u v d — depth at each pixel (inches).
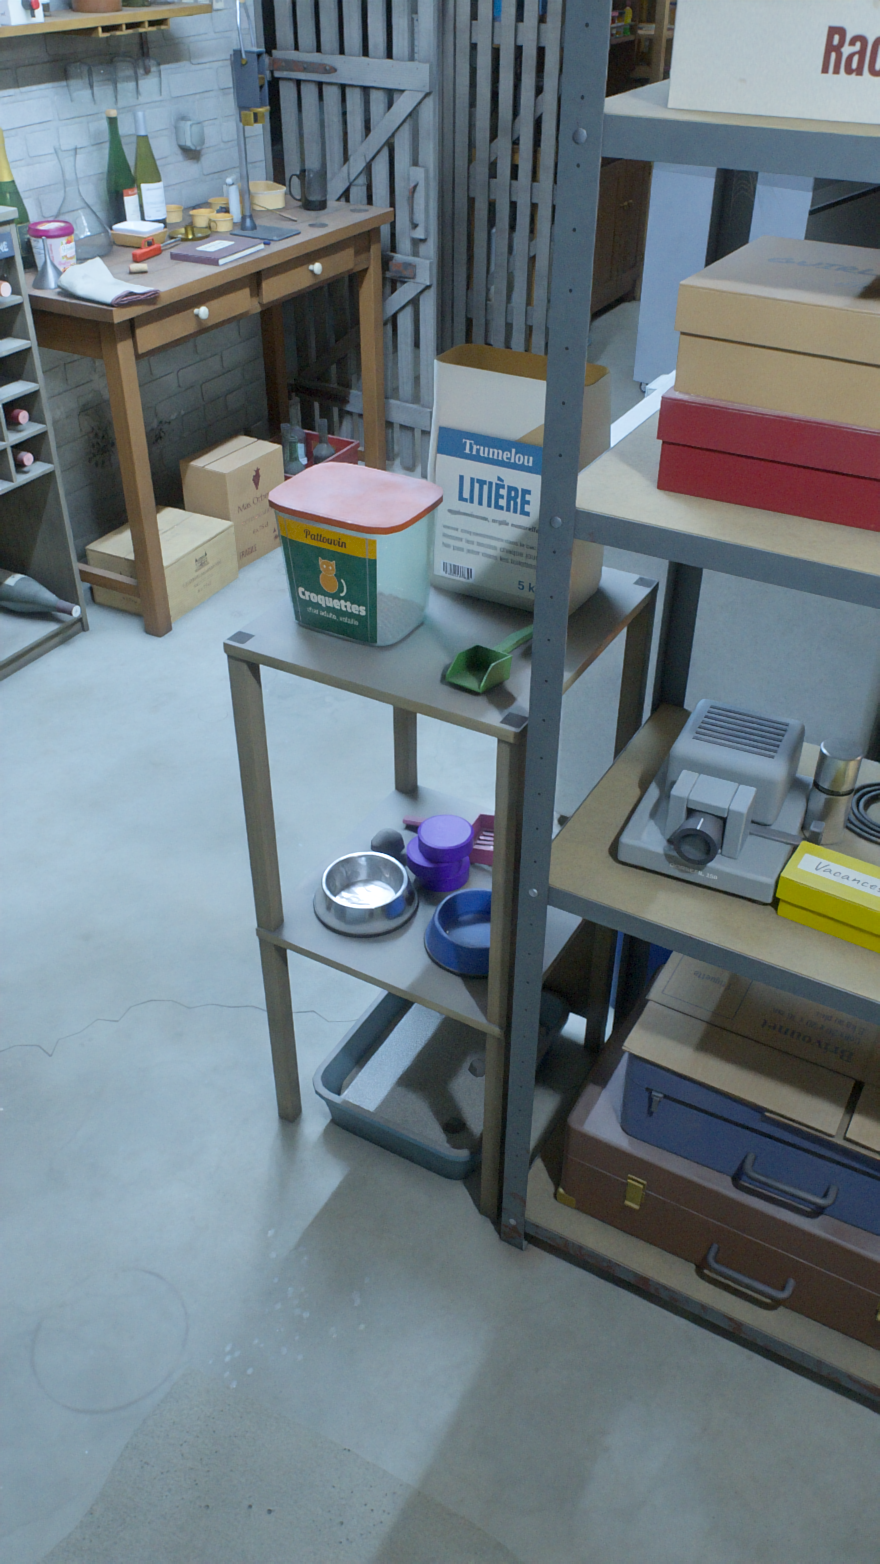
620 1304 72.72
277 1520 63.07
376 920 72.39
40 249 121.54
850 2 36.48
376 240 150.39
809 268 46.41
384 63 145.49
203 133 145.60
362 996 92.74
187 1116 83.69
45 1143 81.87
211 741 120.13
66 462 145.03
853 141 36.53
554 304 43.56
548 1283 73.80
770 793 57.97
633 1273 71.20
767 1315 68.82
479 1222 77.14
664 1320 71.92
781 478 46.33
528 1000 63.34
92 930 98.48
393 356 217.47
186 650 134.30
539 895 59.04
